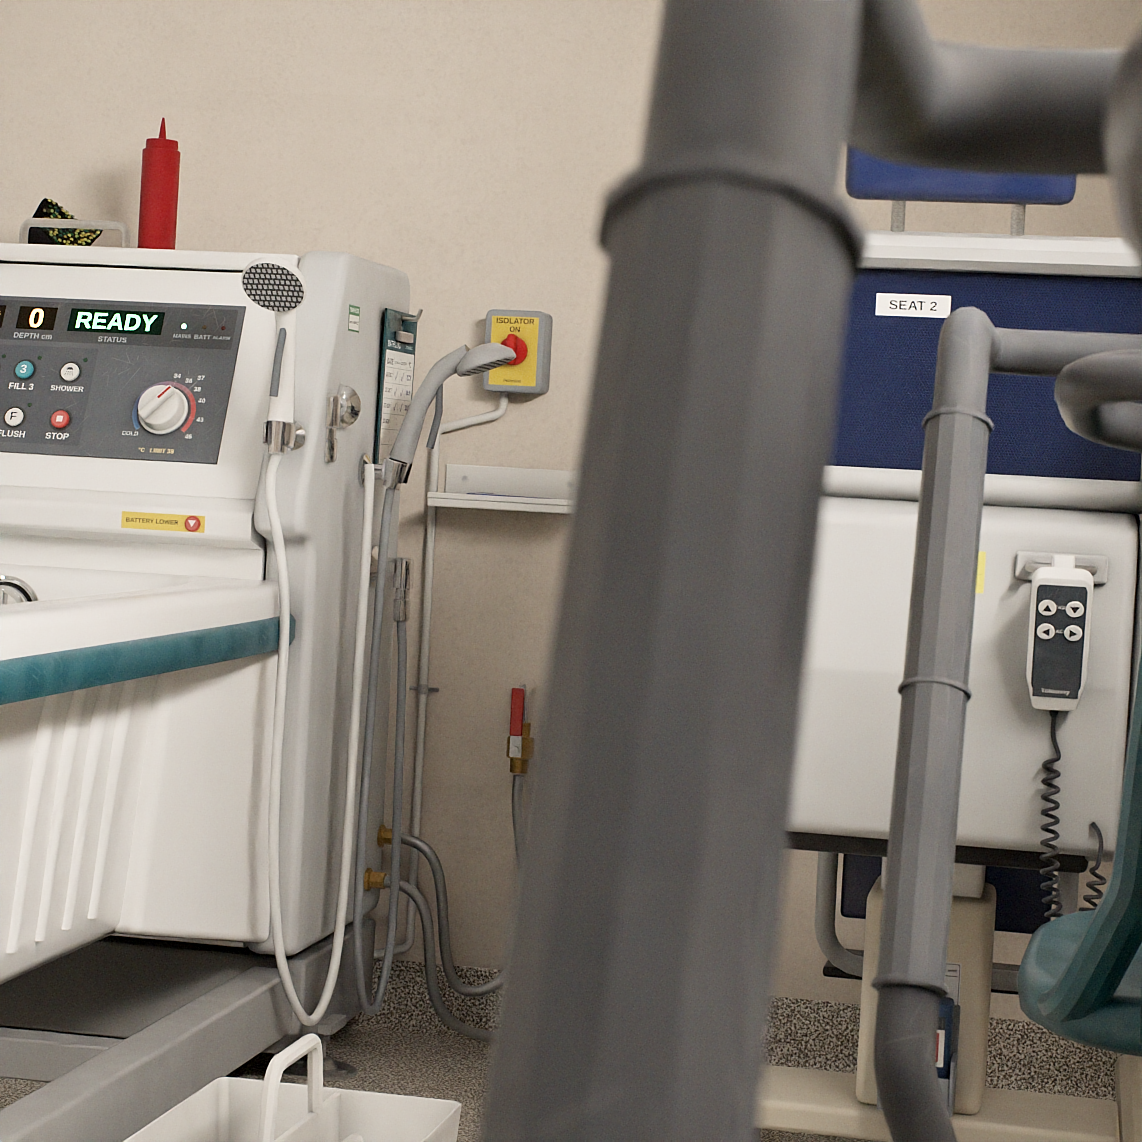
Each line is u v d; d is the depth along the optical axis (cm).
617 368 36.8
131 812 303.6
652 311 36.8
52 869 280.3
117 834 300.2
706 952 33.2
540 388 368.1
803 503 36.3
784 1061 367.2
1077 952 192.0
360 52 377.1
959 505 149.1
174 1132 285.2
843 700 256.5
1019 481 257.7
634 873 33.3
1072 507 257.2
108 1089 275.3
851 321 259.4
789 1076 296.5
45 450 338.6
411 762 378.9
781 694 35.1
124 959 343.9
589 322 371.3
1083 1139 277.5
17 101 388.4
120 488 335.0
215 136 382.1
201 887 317.6
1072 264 251.9
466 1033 365.5
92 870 294.1
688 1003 32.8
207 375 338.4
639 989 32.7
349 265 338.0
